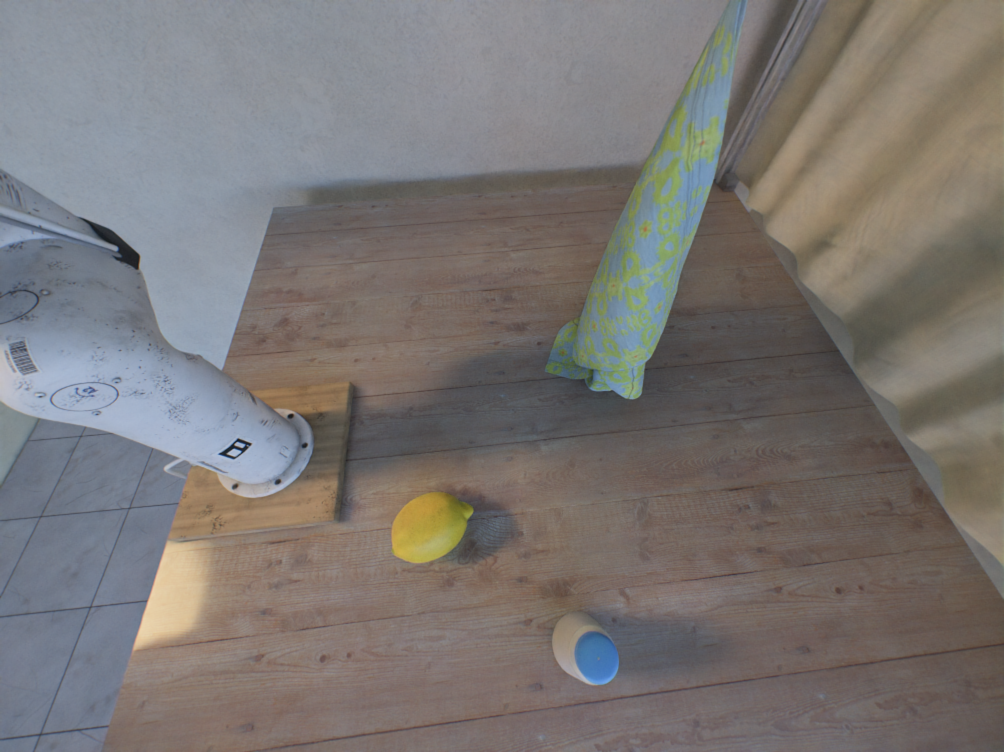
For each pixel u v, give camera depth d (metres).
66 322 0.259
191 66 0.680
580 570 0.468
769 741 0.390
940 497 0.672
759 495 0.513
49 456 1.462
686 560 0.474
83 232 0.313
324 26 0.650
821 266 0.666
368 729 0.395
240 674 0.418
